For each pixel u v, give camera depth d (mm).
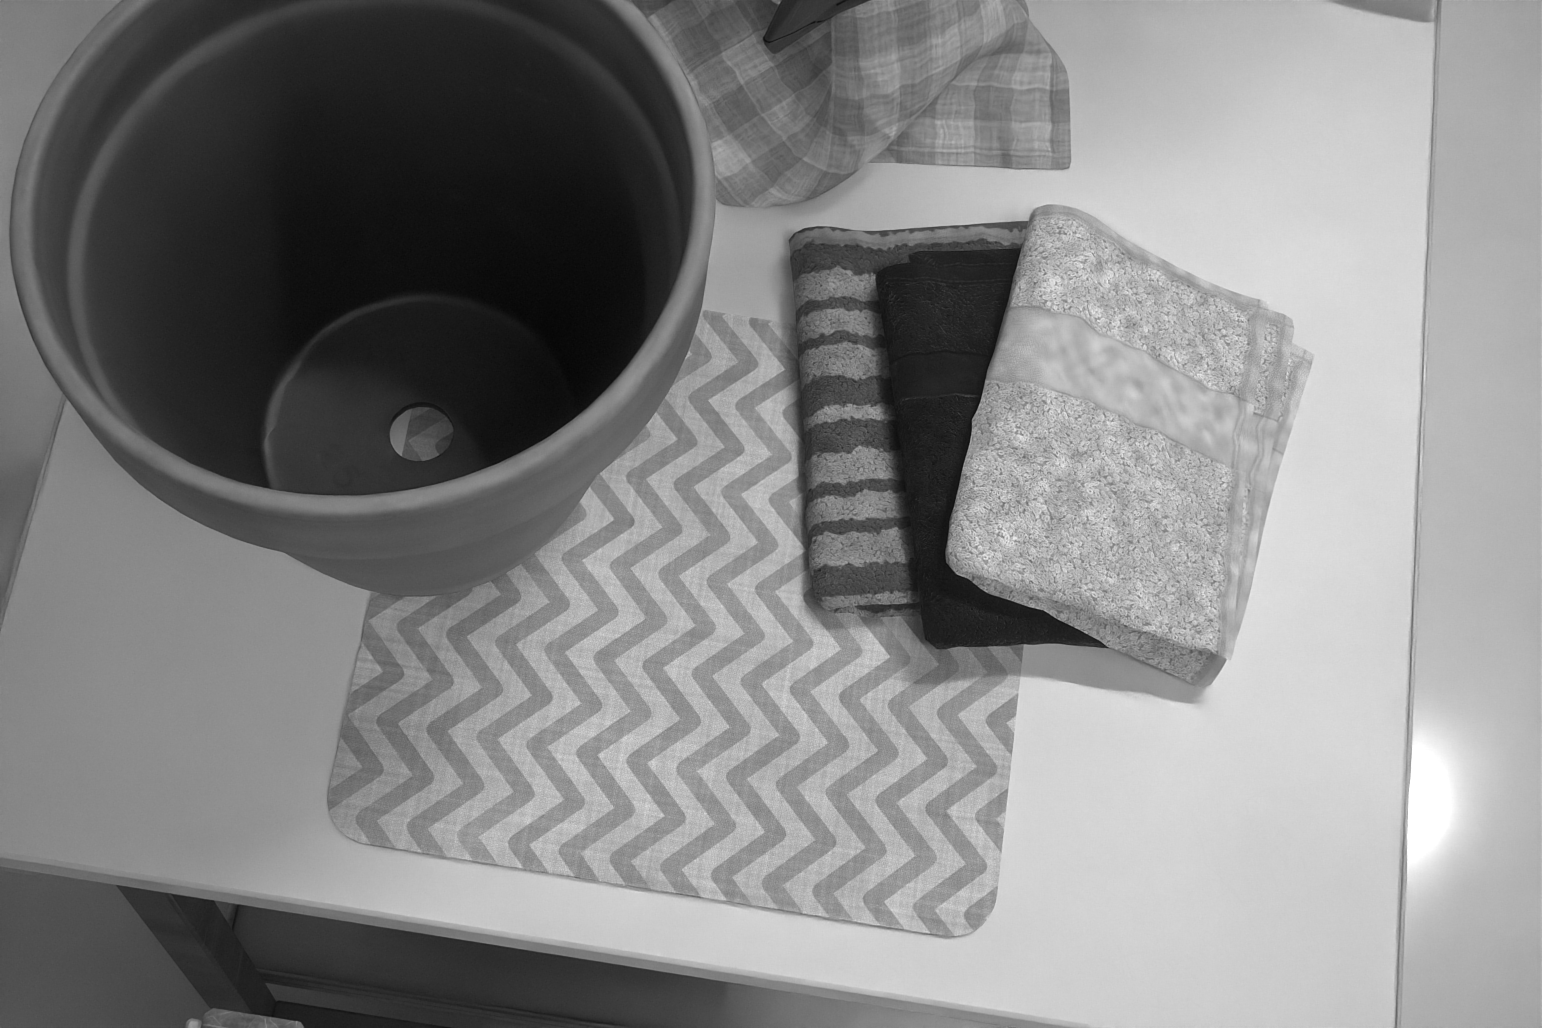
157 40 889
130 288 915
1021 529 990
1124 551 998
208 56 912
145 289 928
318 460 1024
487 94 956
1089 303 1034
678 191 885
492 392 1037
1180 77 1140
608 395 815
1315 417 1077
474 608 1013
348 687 998
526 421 1033
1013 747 1008
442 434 1042
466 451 1026
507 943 976
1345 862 1000
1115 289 1046
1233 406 1054
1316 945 985
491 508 816
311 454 1024
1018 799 1000
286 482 1021
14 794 971
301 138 967
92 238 886
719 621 1018
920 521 1008
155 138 912
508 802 982
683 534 1032
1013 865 989
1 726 982
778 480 1044
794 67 1122
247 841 971
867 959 970
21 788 973
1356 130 1136
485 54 939
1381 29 1158
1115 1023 968
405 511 797
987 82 1126
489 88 953
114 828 969
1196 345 1059
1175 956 980
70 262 872
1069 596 989
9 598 1004
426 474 1021
